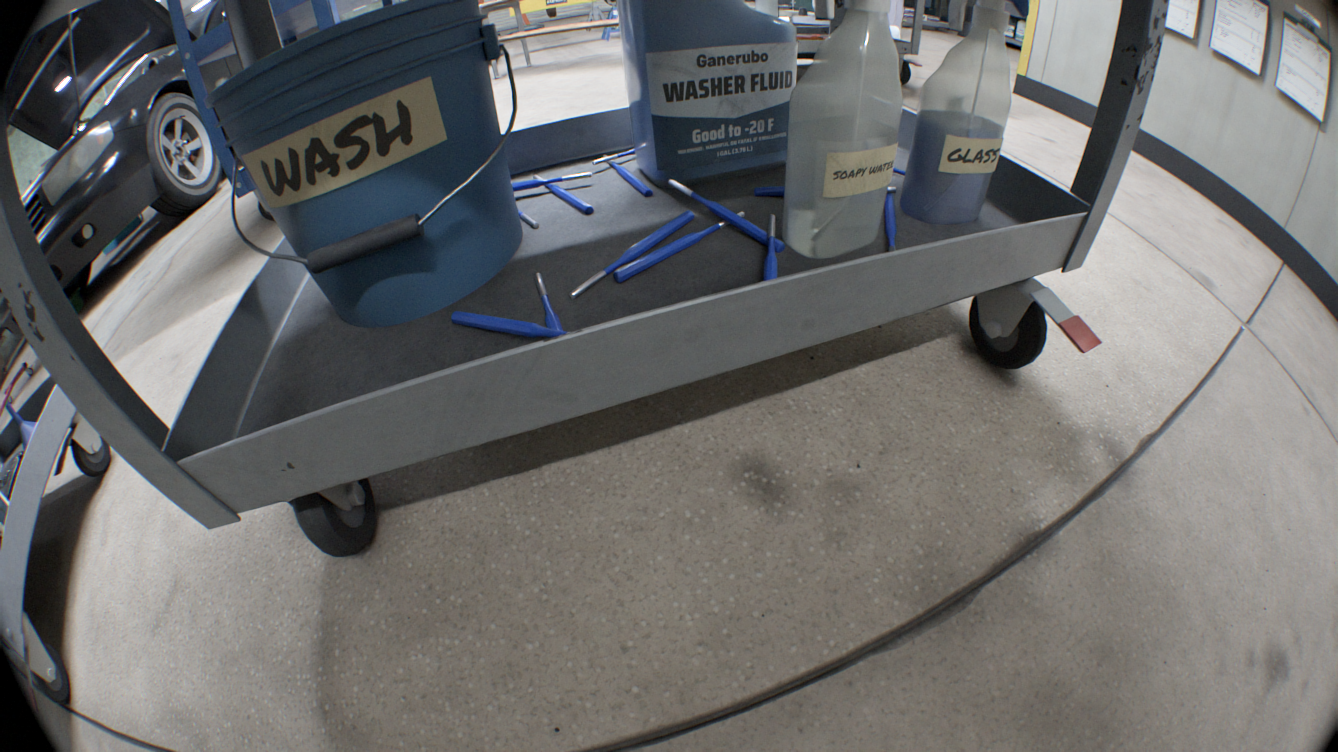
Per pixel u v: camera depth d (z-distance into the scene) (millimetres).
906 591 297
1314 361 377
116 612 224
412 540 344
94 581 238
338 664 260
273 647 259
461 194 310
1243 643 172
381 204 266
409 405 216
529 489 380
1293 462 271
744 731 241
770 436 406
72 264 774
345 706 237
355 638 278
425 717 241
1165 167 1040
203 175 1524
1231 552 240
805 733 236
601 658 280
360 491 324
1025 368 441
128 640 207
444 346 314
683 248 380
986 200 444
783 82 425
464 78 270
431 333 326
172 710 178
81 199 693
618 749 237
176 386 513
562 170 542
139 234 1768
